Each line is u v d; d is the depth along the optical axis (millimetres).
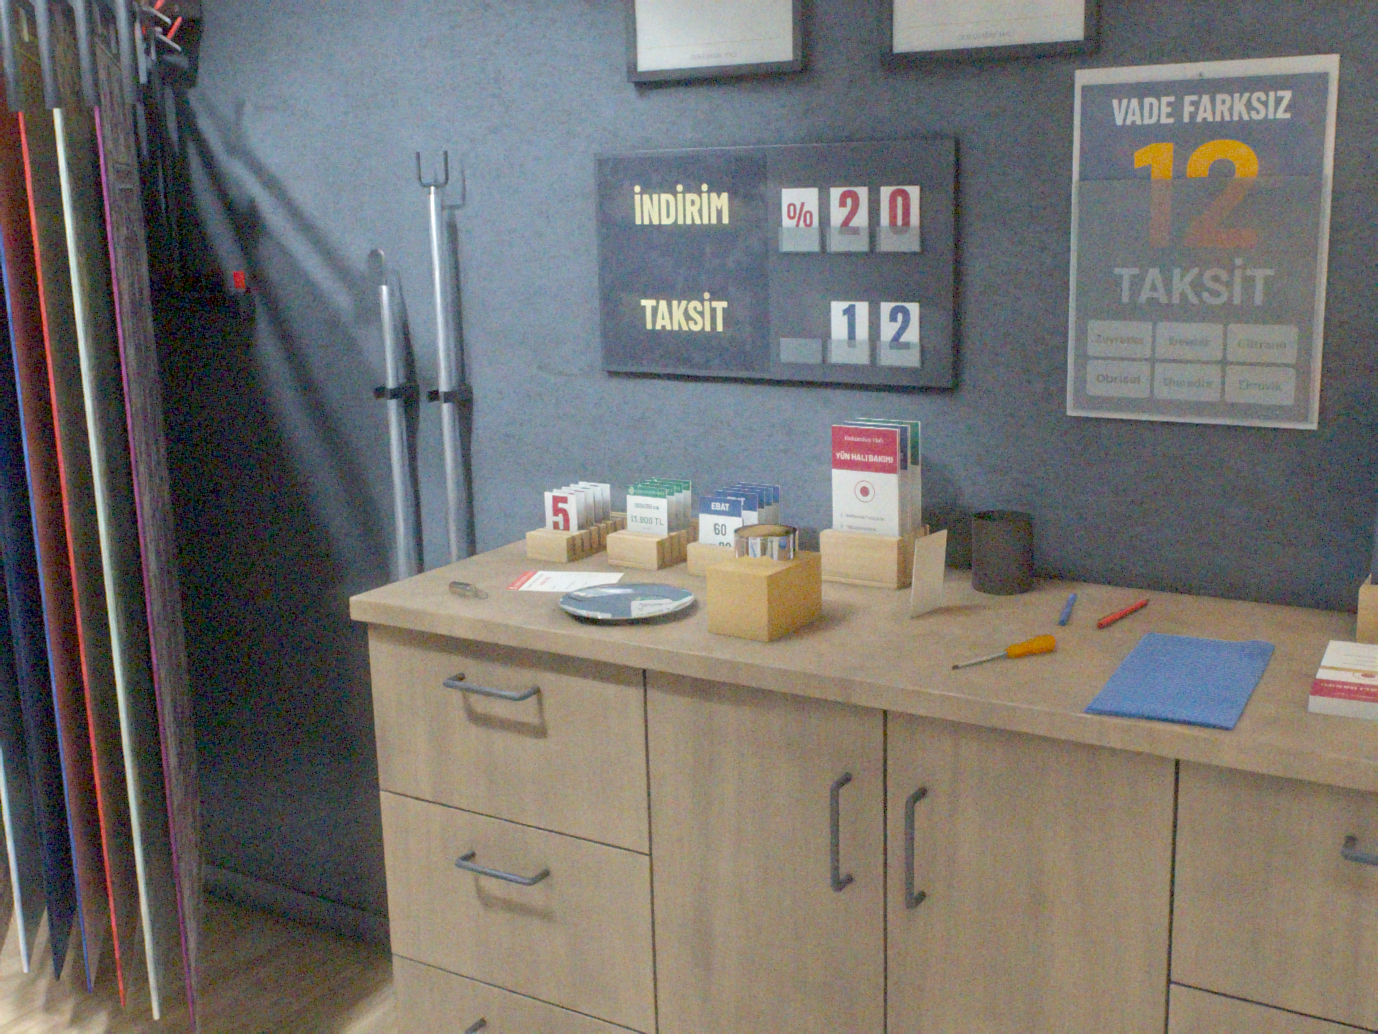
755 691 1863
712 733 1909
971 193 2116
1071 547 2140
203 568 3109
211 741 3202
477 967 2207
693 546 2218
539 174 2488
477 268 2592
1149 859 1640
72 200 2163
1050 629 1923
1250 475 1994
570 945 2104
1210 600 2031
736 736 1891
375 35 2609
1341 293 1895
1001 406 2154
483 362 2625
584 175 2443
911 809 1735
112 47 2404
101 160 2082
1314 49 1857
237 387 2954
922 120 2133
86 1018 2815
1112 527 2104
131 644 2471
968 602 2052
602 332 2465
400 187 2646
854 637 1912
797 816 1866
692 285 2359
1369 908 1529
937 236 2137
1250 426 1982
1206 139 1934
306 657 3001
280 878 3172
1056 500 2138
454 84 2542
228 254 2897
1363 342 1893
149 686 2739
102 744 2428
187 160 2905
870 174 2172
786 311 2284
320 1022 2780
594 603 2087
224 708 3160
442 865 2204
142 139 2958
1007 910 1741
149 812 2534
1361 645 1766
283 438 2916
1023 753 1693
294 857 3136
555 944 2118
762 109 2258
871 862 1824
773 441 2357
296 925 3148
